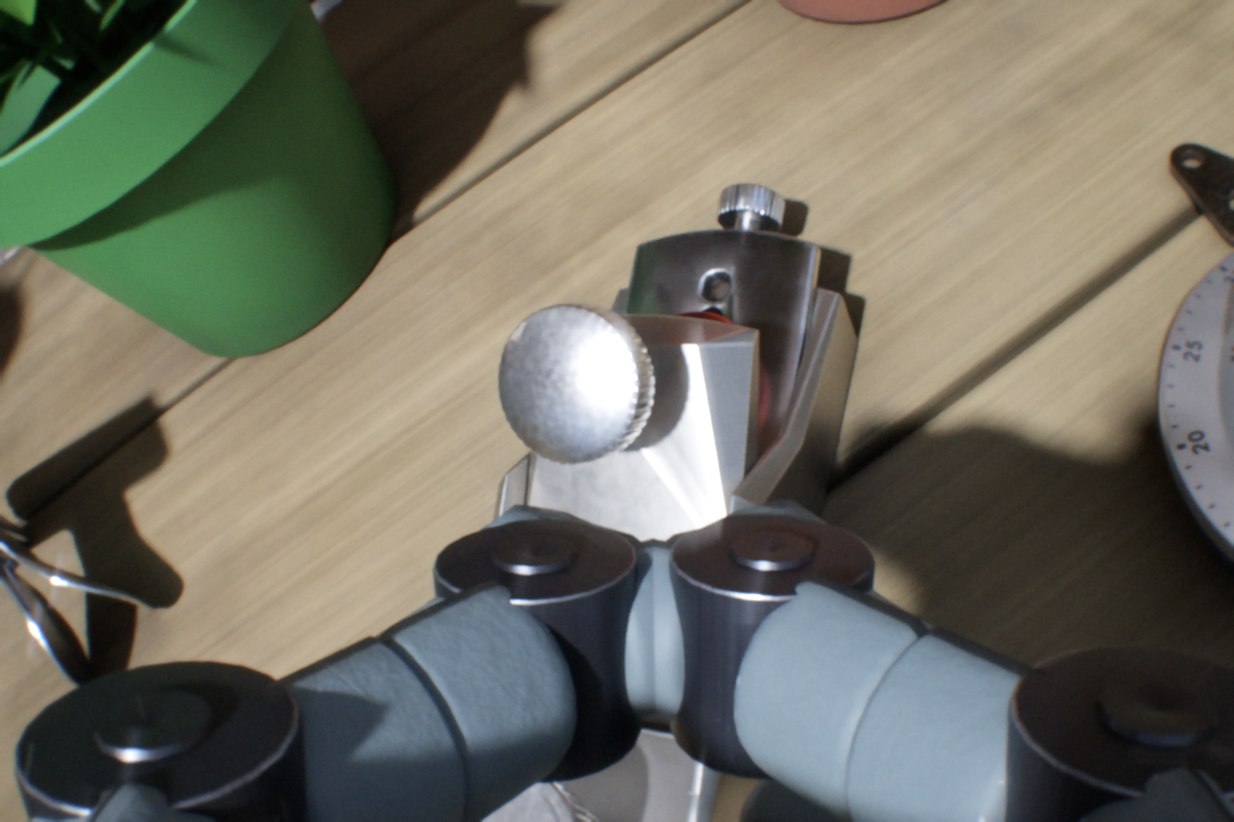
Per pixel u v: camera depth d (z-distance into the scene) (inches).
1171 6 9.70
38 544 11.63
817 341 8.25
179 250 9.89
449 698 2.79
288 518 10.37
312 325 11.57
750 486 7.13
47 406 12.90
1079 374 8.16
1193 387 6.85
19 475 12.42
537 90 12.39
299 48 9.88
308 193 10.47
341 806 2.46
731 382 7.20
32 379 13.35
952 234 9.27
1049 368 8.29
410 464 10.15
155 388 12.20
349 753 2.53
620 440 6.59
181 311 10.78
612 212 10.89
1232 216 8.19
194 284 10.37
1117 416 7.87
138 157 8.61
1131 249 8.64
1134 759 2.15
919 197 9.61
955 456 8.21
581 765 3.30
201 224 9.76
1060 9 10.19
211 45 8.55
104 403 12.45
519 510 3.83
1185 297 8.14
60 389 12.97
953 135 9.84
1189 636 6.86
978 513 7.91
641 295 9.03
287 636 9.64
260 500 10.63
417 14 14.29
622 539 3.52
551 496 7.76
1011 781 2.35
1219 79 9.06
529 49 12.89
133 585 10.71
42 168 8.32
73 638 10.39
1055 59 9.88
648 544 3.51
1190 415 6.76
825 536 3.49
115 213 9.22
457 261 11.35
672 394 7.24
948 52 10.41
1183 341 7.04
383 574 9.61
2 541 9.77
